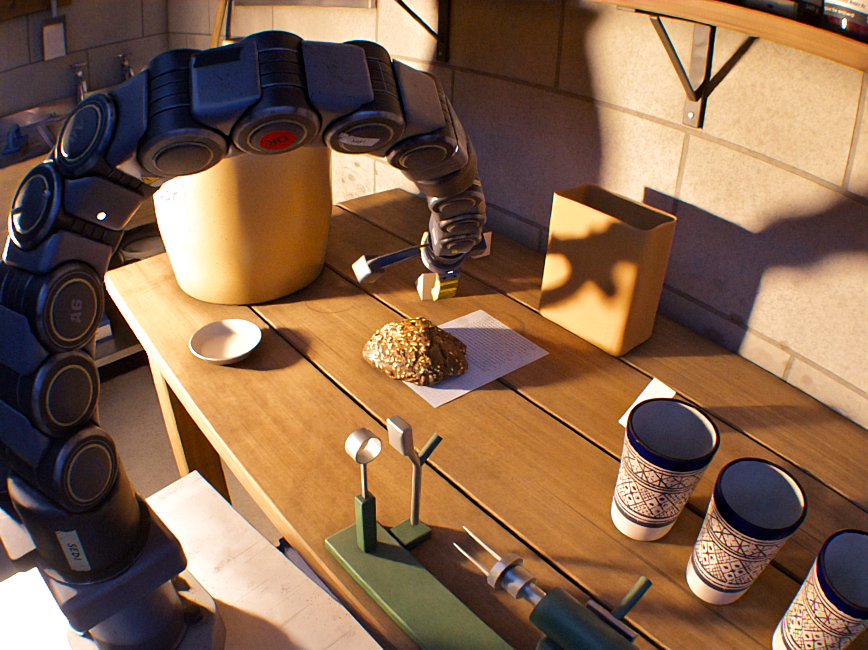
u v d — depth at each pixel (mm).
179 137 310
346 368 725
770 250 693
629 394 700
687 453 516
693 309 818
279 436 623
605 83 797
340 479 578
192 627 521
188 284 827
